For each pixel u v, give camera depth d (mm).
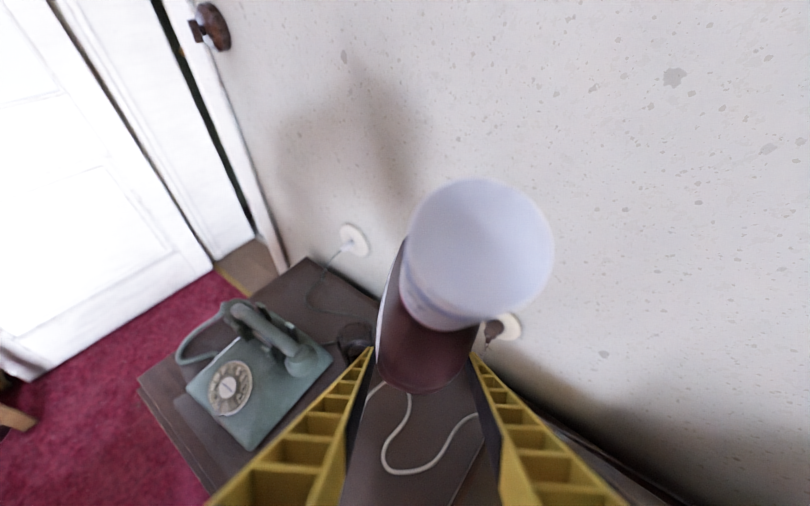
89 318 1498
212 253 1920
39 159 1141
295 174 689
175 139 1499
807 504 382
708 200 273
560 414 592
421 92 385
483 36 308
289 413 580
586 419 552
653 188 293
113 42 1196
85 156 1235
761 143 235
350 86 449
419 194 488
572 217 358
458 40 324
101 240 1402
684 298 333
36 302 1318
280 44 487
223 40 547
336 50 428
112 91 1253
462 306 80
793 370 308
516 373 604
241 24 516
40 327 1365
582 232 360
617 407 488
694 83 238
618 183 309
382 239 624
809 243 250
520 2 275
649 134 272
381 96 425
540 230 86
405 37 357
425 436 553
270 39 495
